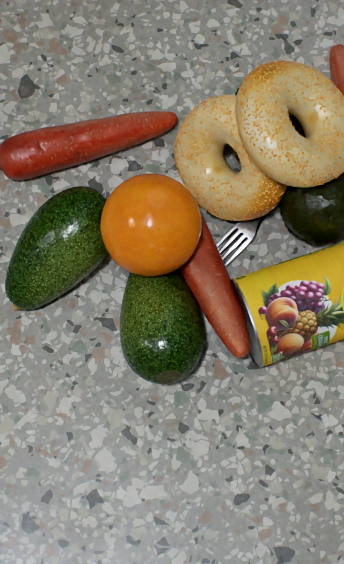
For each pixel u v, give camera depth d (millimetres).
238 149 976
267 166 929
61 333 1016
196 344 951
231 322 950
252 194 987
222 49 1087
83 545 972
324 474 990
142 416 999
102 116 1067
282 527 978
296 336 954
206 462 991
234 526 978
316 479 989
